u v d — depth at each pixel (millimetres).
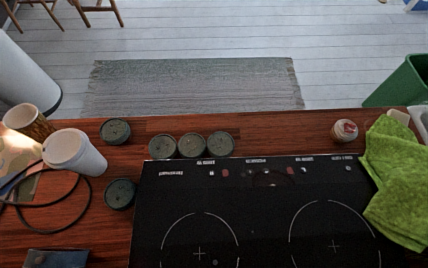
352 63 1972
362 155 602
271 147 604
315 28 2162
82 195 534
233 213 464
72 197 531
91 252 481
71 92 1744
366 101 1709
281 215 465
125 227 505
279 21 2191
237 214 463
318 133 628
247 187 489
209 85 1805
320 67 1939
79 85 1776
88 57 1909
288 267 424
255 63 1929
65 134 448
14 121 536
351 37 2121
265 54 1988
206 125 628
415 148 520
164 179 500
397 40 2122
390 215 455
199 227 450
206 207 468
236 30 2115
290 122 641
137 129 616
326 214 469
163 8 2224
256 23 2168
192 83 1810
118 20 2022
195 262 423
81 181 548
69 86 1768
